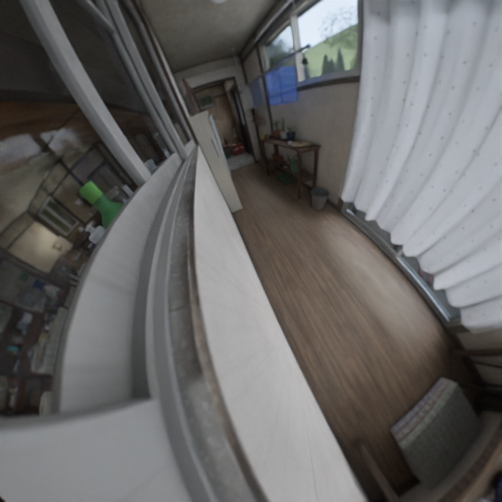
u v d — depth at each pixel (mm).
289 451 60
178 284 112
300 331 902
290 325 947
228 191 1692
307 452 78
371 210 992
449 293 481
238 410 63
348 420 421
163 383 56
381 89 398
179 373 65
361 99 534
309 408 270
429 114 265
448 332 463
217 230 348
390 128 515
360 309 875
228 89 2464
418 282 767
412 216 640
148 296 96
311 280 1130
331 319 898
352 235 1302
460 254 384
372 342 703
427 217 564
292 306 1035
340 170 1204
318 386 631
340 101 717
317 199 1505
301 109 1146
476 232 257
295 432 100
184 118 778
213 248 238
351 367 649
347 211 1450
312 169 1640
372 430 317
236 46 920
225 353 102
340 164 1160
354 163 935
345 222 1427
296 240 1426
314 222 1525
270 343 305
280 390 165
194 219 200
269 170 2635
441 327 522
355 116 682
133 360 67
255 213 1847
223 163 1387
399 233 797
